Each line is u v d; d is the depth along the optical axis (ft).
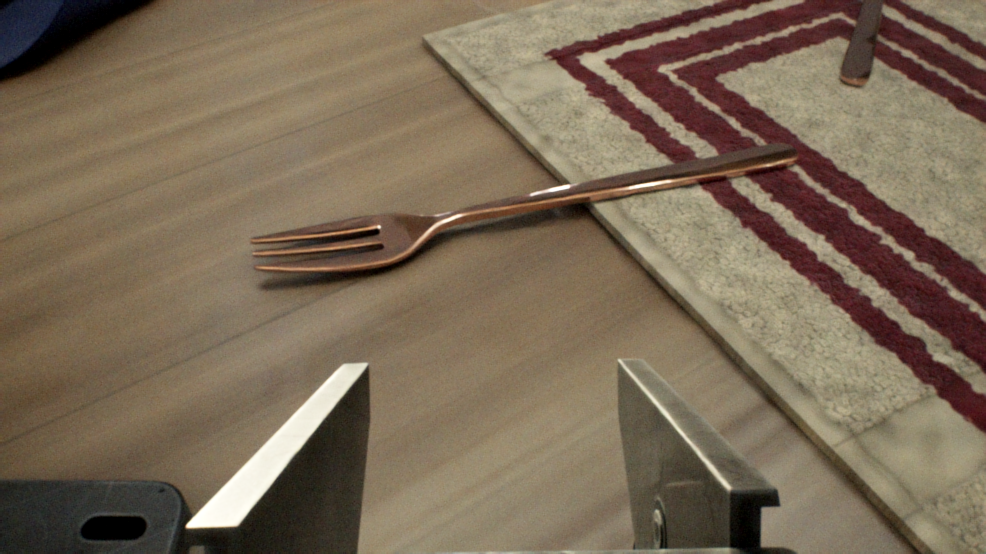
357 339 0.859
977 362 0.809
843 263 0.909
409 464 0.753
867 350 0.821
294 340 0.859
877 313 0.856
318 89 1.194
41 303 0.900
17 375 0.830
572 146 1.065
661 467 0.373
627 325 0.868
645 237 0.942
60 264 0.943
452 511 0.719
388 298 0.900
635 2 1.338
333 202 1.015
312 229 0.951
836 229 0.948
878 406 0.773
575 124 1.099
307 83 1.206
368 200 1.017
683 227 0.953
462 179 1.044
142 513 0.681
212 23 1.337
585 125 1.097
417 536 0.703
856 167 1.029
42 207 1.015
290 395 0.809
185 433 0.779
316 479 0.348
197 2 1.390
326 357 0.842
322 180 1.046
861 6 1.294
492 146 1.092
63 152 1.095
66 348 0.854
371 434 0.776
